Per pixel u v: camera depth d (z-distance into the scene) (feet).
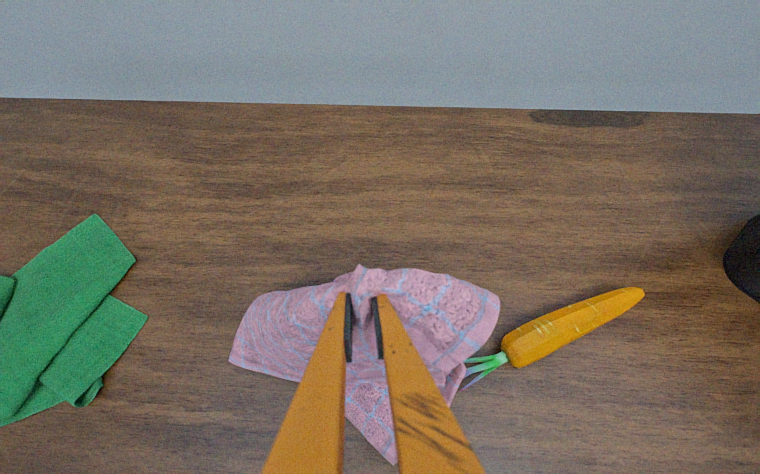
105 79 1.868
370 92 1.864
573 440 0.894
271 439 0.909
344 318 0.385
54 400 0.959
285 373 0.893
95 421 0.937
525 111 1.414
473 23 1.506
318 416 0.249
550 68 1.685
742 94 1.767
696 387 0.943
